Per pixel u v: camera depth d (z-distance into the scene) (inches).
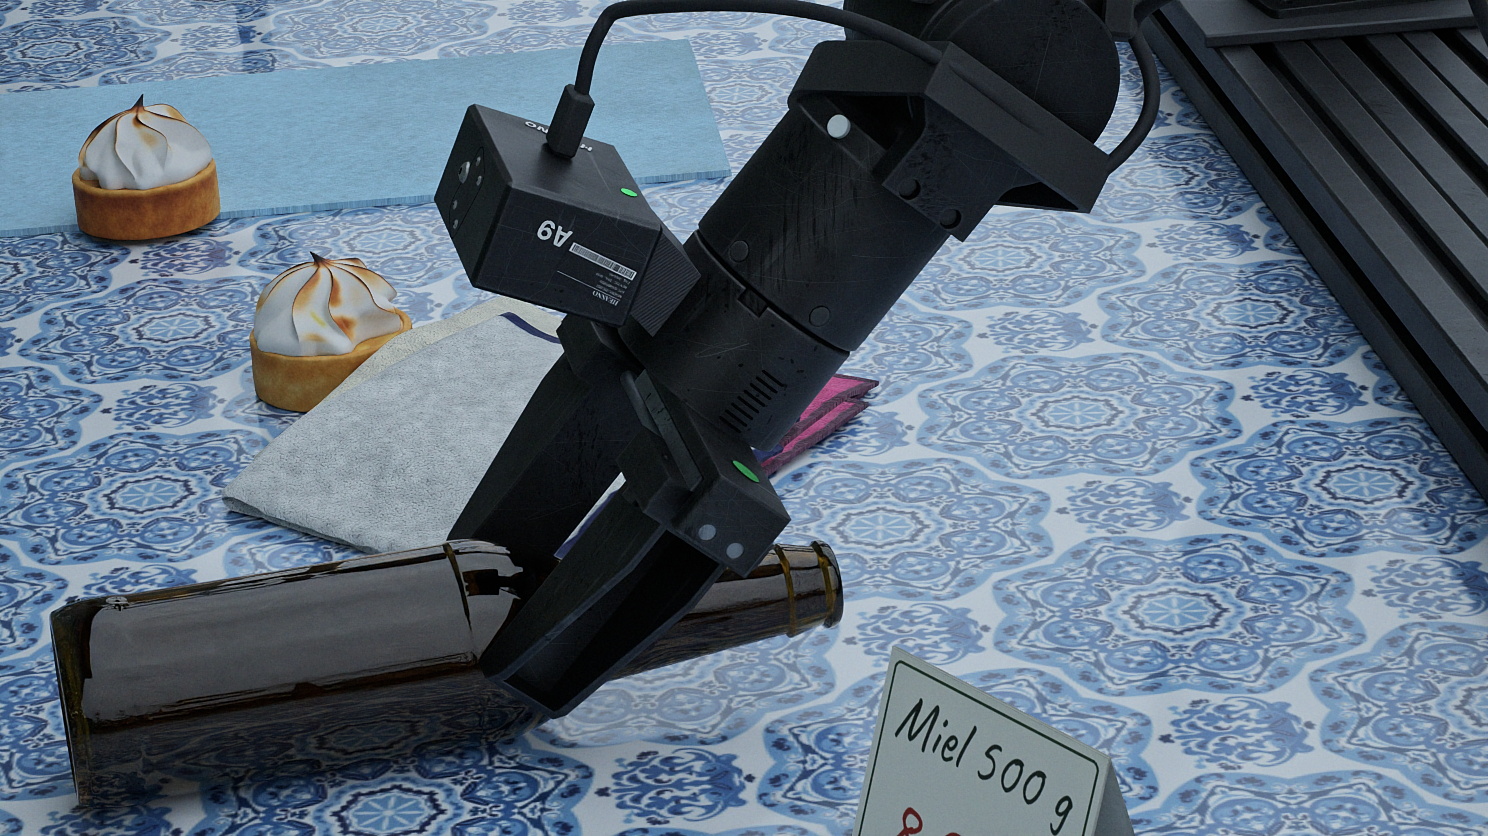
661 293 38.28
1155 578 43.45
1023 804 35.01
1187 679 40.89
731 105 62.40
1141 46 37.64
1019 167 37.69
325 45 67.28
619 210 37.00
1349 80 56.64
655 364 38.40
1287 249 54.08
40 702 41.89
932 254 38.65
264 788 39.59
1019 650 41.81
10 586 45.00
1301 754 39.06
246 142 61.45
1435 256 49.72
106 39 68.47
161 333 53.24
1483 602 42.36
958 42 36.76
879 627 42.58
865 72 37.55
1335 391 48.72
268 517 46.41
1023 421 48.31
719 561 37.52
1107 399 48.88
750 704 40.88
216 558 45.48
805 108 38.27
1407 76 56.68
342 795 39.34
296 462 46.81
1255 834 37.47
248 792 39.52
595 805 38.82
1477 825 37.40
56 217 58.19
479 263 36.79
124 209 56.66
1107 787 34.48
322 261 50.17
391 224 57.37
